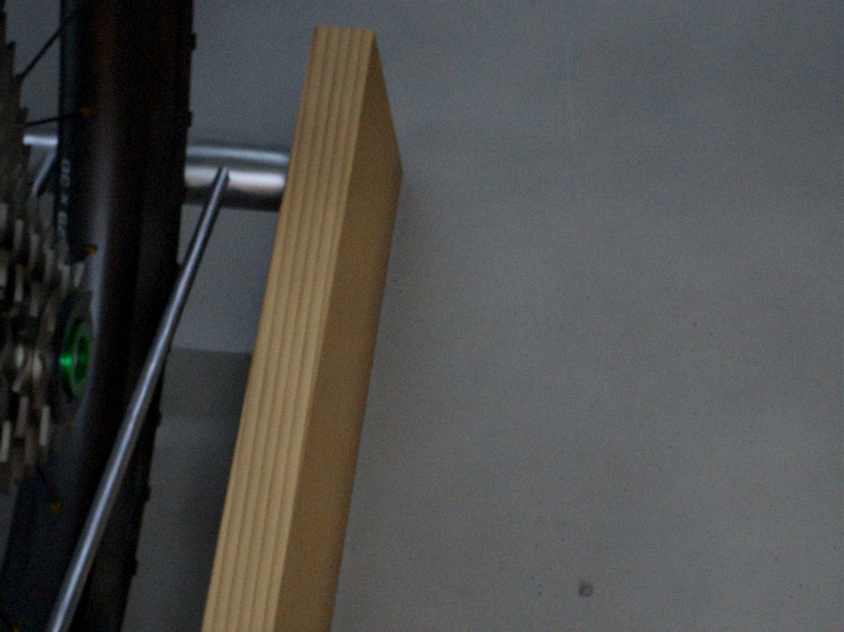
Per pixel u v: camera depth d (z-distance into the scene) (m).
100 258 0.737
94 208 0.733
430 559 0.850
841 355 0.895
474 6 0.974
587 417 0.880
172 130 0.758
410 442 0.873
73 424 0.465
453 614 0.840
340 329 0.791
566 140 0.942
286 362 0.747
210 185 0.802
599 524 0.858
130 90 0.722
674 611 0.842
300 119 0.793
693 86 0.956
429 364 0.890
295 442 0.733
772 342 0.898
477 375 0.888
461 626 0.838
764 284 0.910
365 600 0.842
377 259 0.874
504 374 0.888
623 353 0.894
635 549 0.854
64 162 0.737
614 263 0.914
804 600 0.845
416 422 0.878
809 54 0.965
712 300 0.906
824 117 0.950
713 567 0.851
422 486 0.865
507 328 0.898
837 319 0.903
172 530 0.854
